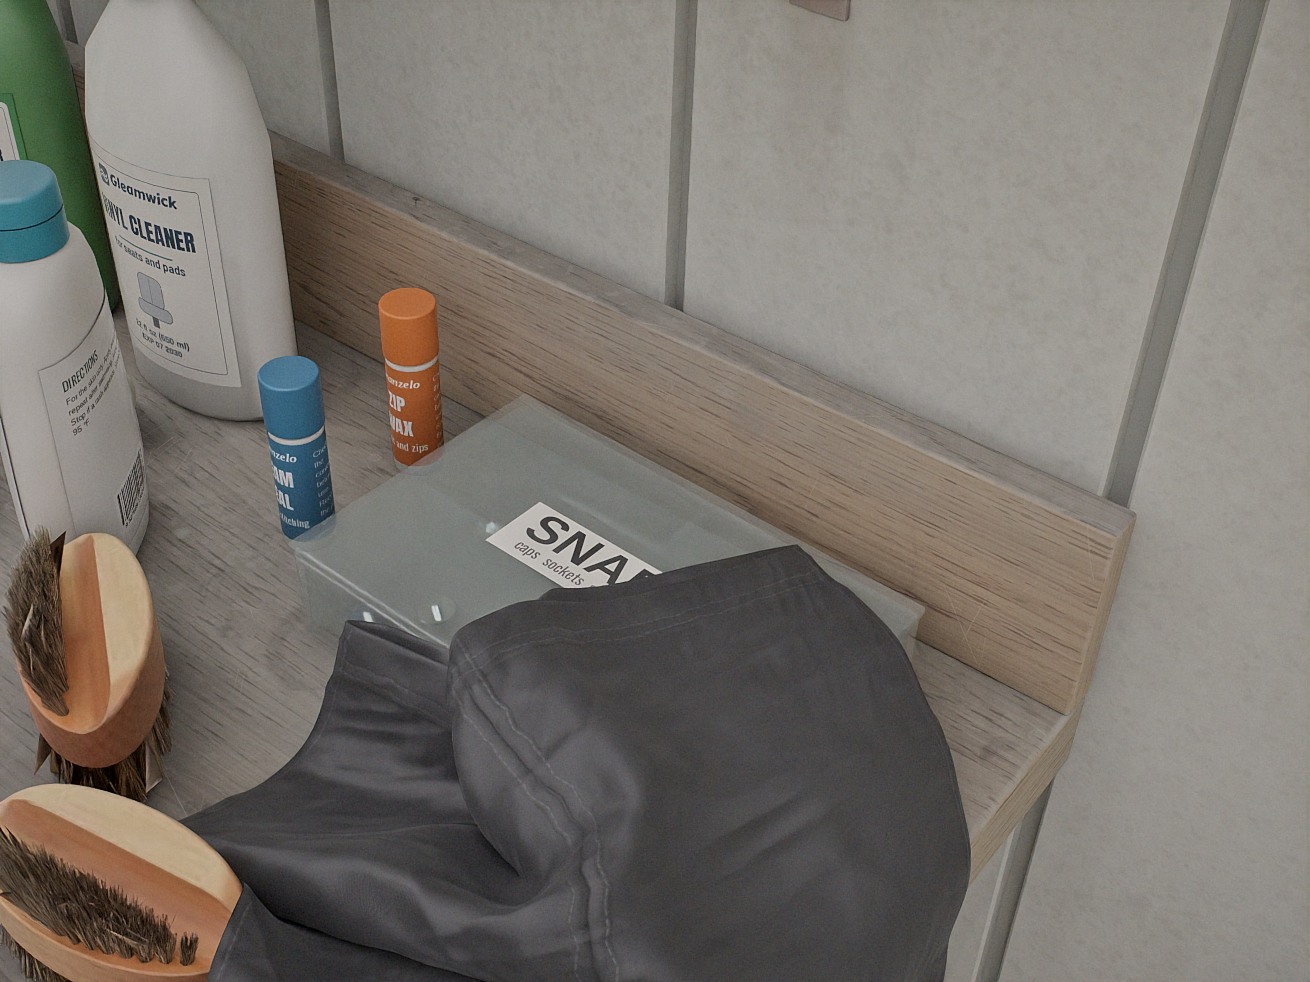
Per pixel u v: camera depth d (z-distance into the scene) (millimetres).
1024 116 542
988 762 595
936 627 632
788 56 590
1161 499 584
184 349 719
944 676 628
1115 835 682
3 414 587
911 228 593
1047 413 596
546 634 556
